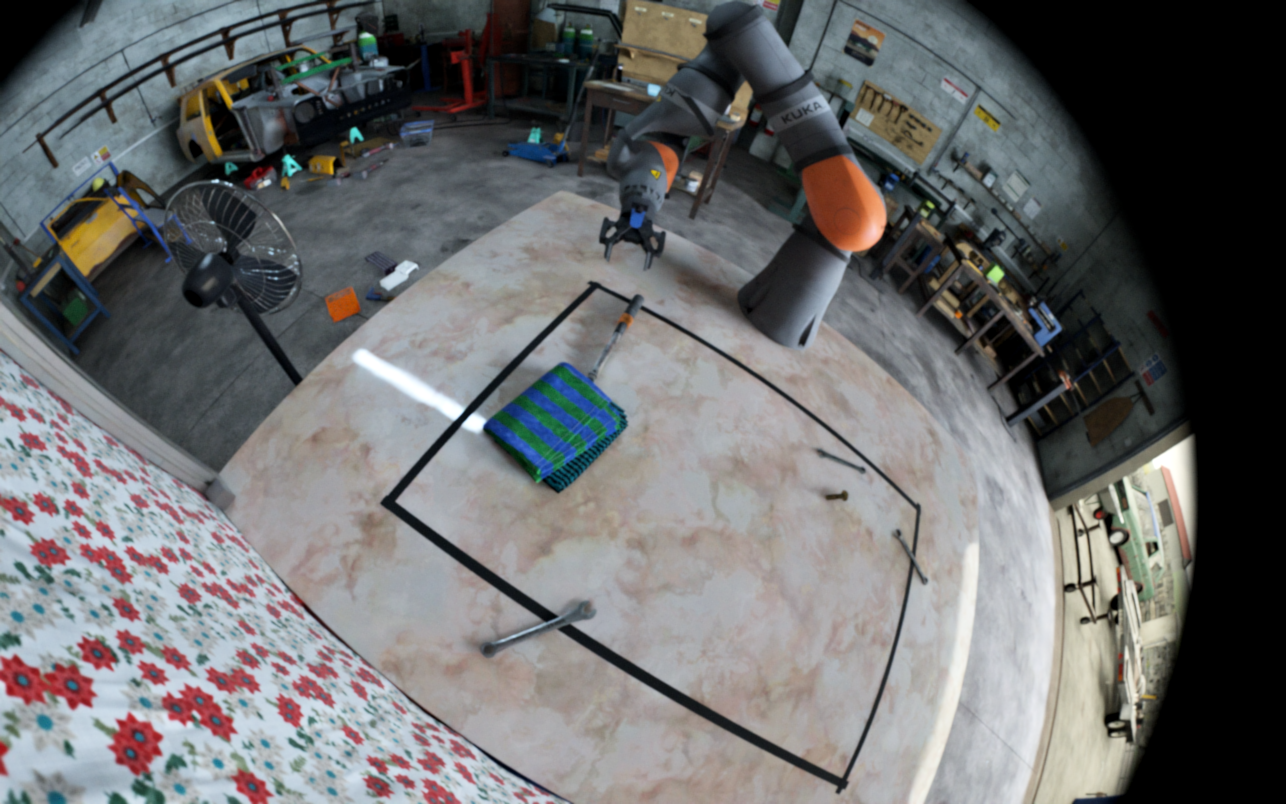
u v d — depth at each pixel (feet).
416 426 2.090
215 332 5.962
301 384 2.196
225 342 5.835
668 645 1.698
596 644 1.698
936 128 4.693
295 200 8.104
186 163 10.874
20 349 0.514
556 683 1.628
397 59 14.377
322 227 7.294
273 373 5.509
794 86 1.010
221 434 5.063
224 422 5.147
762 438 2.151
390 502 1.921
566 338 2.367
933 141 5.277
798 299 2.157
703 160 10.067
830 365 2.470
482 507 1.928
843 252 1.816
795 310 2.233
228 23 5.650
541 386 2.085
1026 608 4.099
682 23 3.988
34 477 0.451
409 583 1.775
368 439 2.054
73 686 0.270
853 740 1.453
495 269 2.629
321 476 1.963
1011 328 7.115
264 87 5.701
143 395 5.400
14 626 0.217
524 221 2.931
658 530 1.911
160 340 5.987
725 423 2.175
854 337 6.576
